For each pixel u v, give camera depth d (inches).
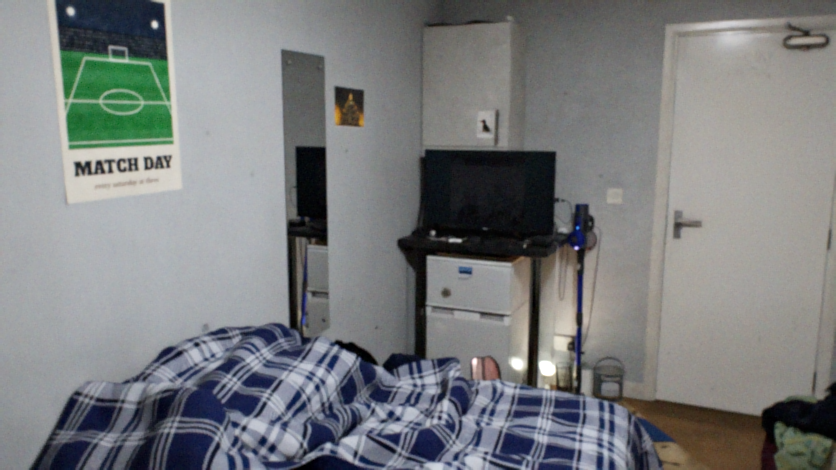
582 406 91.39
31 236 67.59
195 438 62.35
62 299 71.29
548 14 147.22
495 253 134.62
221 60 90.63
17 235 66.25
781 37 129.94
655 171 142.88
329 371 86.09
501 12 151.42
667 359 147.85
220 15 89.83
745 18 131.79
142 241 80.54
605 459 77.90
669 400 148.99
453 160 143.81
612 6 141.55
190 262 88.07
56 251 70.25
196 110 87.08
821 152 130.03
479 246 135.81
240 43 93.83
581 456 78.29
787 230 134.43
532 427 84.00
